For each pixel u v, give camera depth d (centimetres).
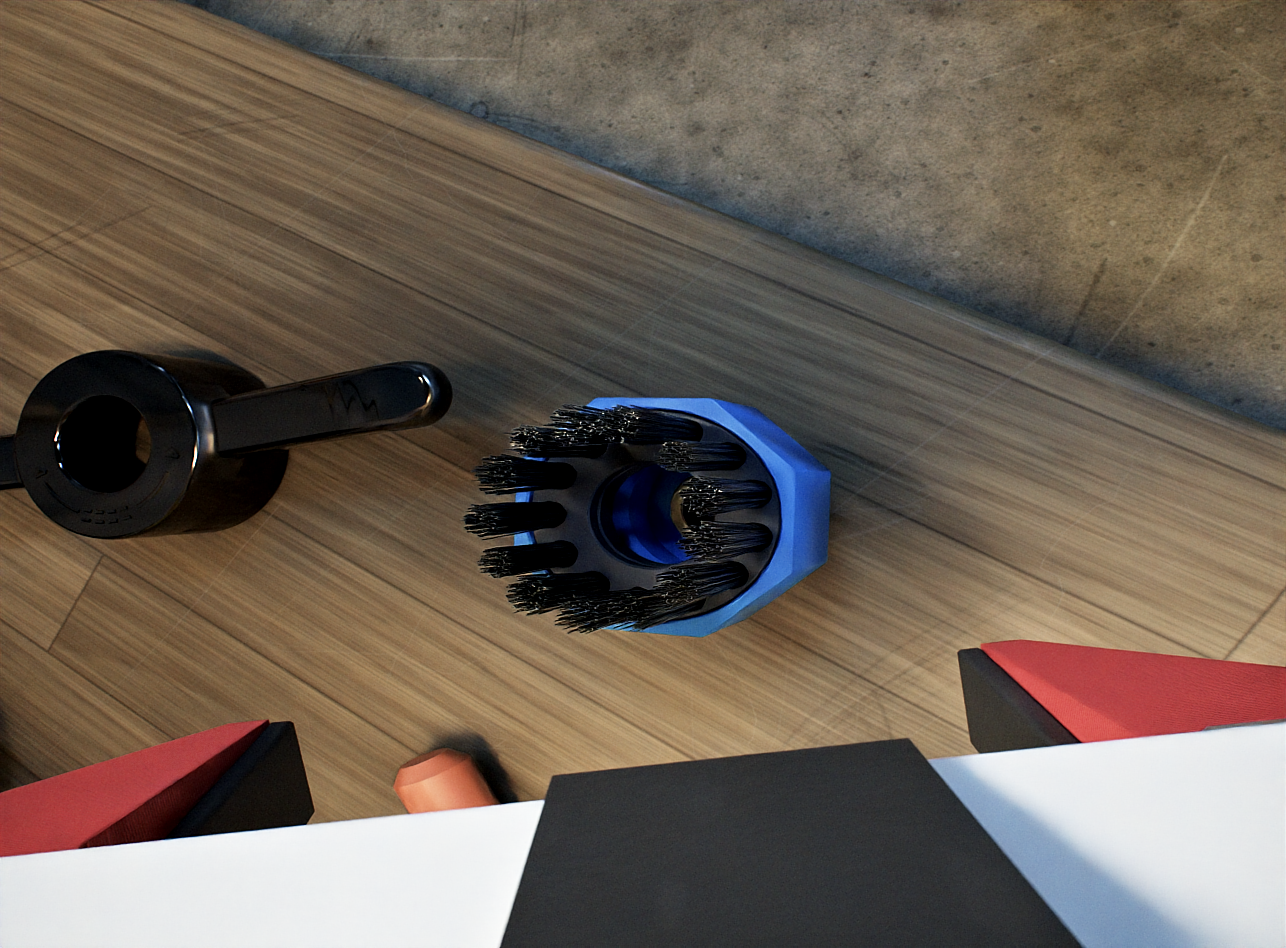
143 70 35.3
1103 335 112.5
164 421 30.6
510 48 136.5
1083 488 25.4
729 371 28.4
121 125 35.6
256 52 33.7
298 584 33.1
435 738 31.4
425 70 140.8
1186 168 109.8
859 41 121.3
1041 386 25.7
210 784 9.1
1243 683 8.0
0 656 37.4
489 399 30.8
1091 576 25.3
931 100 118.5
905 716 26.8
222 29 34.2
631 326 29.3
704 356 28.6
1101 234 112.5
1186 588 24.6
